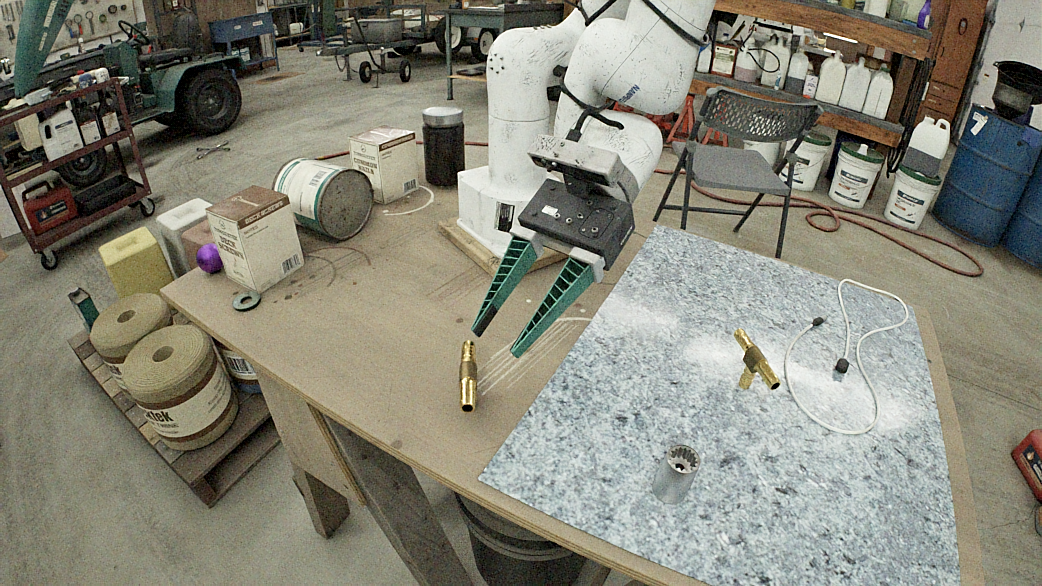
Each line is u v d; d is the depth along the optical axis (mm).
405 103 4248
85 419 1196
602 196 472
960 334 1720
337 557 985
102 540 899
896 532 328
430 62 6230
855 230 2497
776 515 354
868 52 5947
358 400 449
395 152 766
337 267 636
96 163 2796
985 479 1112
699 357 513
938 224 2718
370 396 454
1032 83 2148
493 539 749
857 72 2571
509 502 369
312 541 1010
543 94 560
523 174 610
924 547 312
